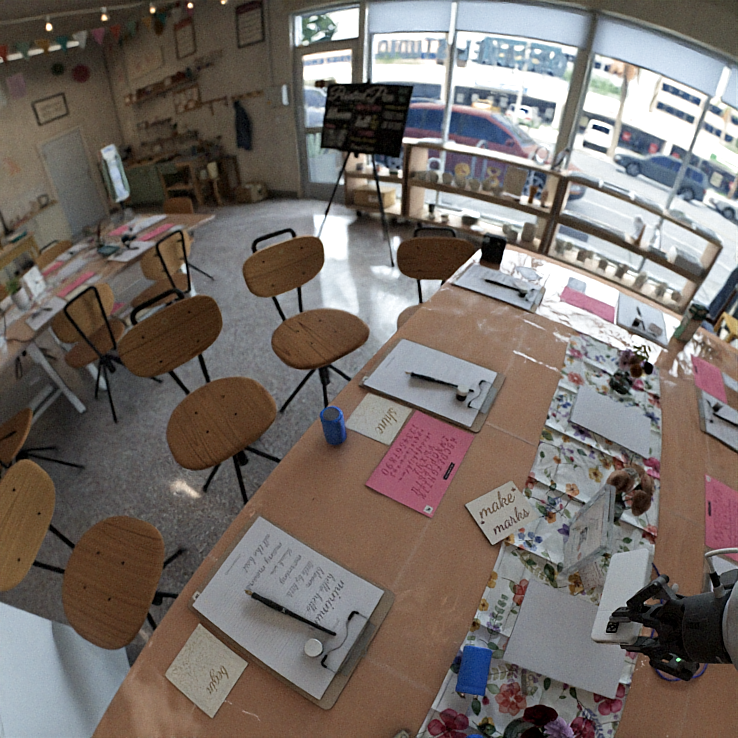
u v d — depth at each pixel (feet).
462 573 2.166
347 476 2.498
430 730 1.639
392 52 7.009
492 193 9.130
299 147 11.048
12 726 1.183
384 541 2.252
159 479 5.070
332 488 2.437
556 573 2.187
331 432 2.460
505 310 3.838
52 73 5.361
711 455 2.879
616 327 3.923
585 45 4.812
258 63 7.835
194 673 1.672
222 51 7.342
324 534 2.248
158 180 12.609
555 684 1.795
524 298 4.010
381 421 2.788
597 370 3.373
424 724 1.657
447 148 8.200
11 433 3.622
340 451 2.610
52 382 5.069
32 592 3.661
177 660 1.696
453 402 2.928
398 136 6.319
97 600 2.490
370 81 5.506
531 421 2.902
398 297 8.213
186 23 5.942
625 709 1.694
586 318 3.946
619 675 1.800
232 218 11.682
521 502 2.460
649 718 1.647
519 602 2.073
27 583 3.714
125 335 2.881
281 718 1.612
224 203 13.106
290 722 1.606
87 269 4.609
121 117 10.687
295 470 2.495
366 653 1.841
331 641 1.868
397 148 6.542
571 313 3.969
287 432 5.745
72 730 1.810
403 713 1.690
